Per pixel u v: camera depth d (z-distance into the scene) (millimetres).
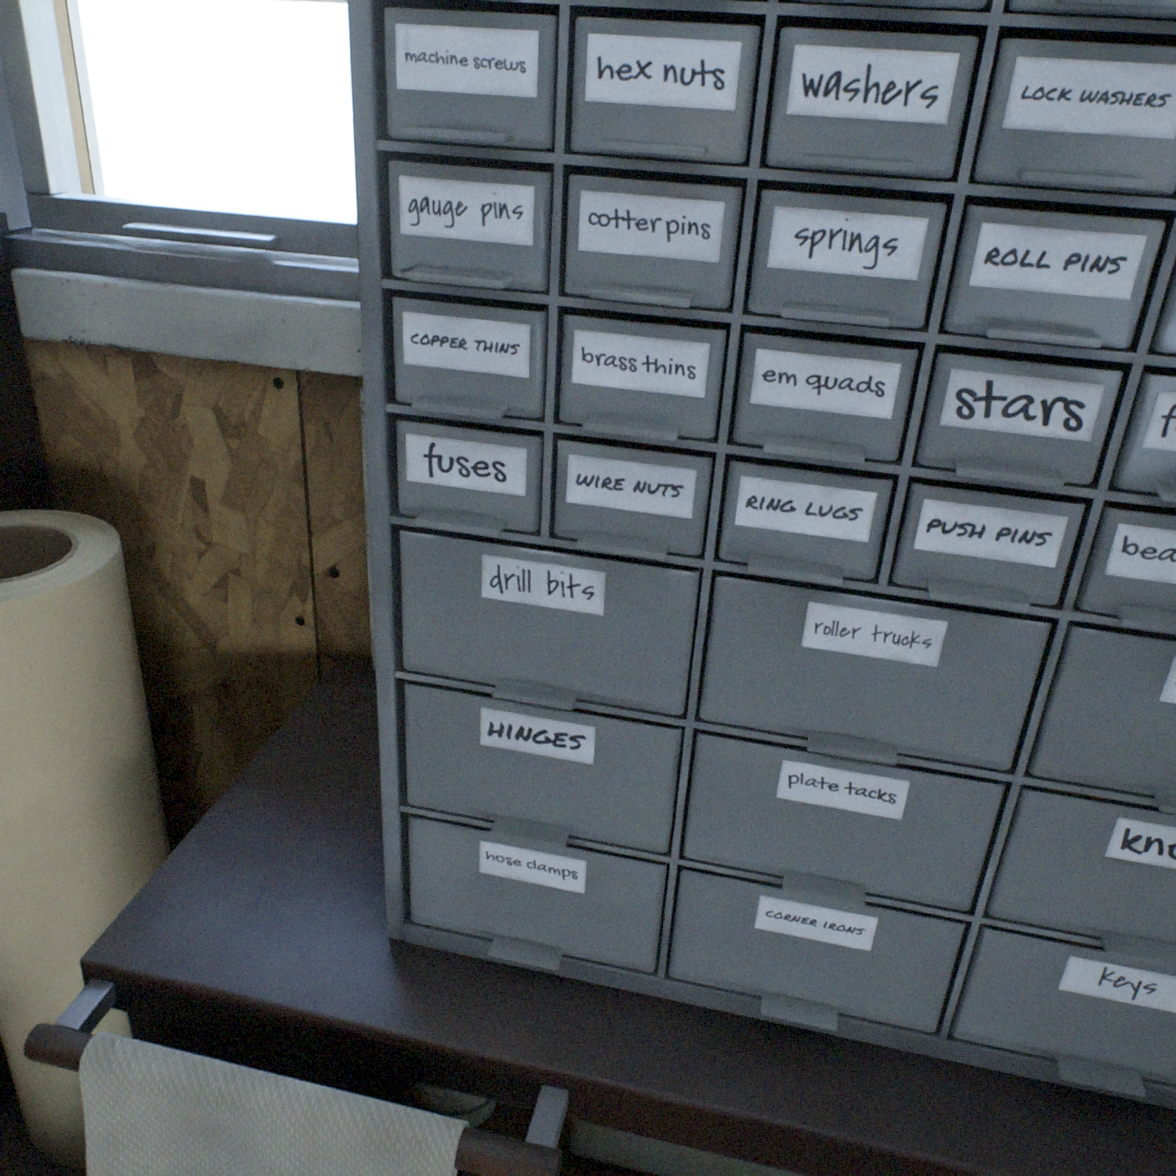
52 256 680
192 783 856
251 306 644
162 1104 459
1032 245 327
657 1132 462
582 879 479
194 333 661
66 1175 758
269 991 491
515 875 487
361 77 350
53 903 654
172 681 813
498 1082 471
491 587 423
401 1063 481
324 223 653
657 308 361
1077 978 441
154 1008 504
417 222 367
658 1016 490
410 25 340
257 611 766
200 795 859
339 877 560
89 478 749
